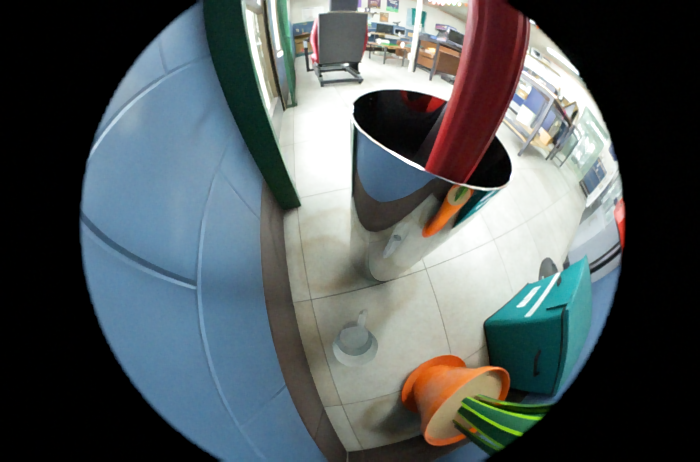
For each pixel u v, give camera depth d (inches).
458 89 2.23
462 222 6.13
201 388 2.30
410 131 10.37
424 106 8.38
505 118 37.35
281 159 17.15
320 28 27.47
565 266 18.09
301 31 94.91
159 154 3.45
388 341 17.37
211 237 7.53
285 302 16.95
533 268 20.37
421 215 5.93
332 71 62.29
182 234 5.13
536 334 7.43
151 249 3.05
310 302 19.60
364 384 14.57
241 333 7.40
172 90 2.86
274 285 15.34
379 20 92.38
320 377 14.95
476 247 22.94
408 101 8.28
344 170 29.50
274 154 16.24
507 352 11.10
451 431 4.60
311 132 35.45
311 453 3.54
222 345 5.32
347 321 18.62
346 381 14.79
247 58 6.59
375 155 5.10
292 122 38.23
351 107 5.91
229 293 7.88
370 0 61.86
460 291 19.93
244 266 10.70
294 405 7.91
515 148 40.53
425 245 8.30
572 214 28.06
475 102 2.07
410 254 9.69
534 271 20.05
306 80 59.05
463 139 3.01
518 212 26.48
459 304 19.08
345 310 19.26
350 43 35.93
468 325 17.49
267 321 11.31
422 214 5.86
